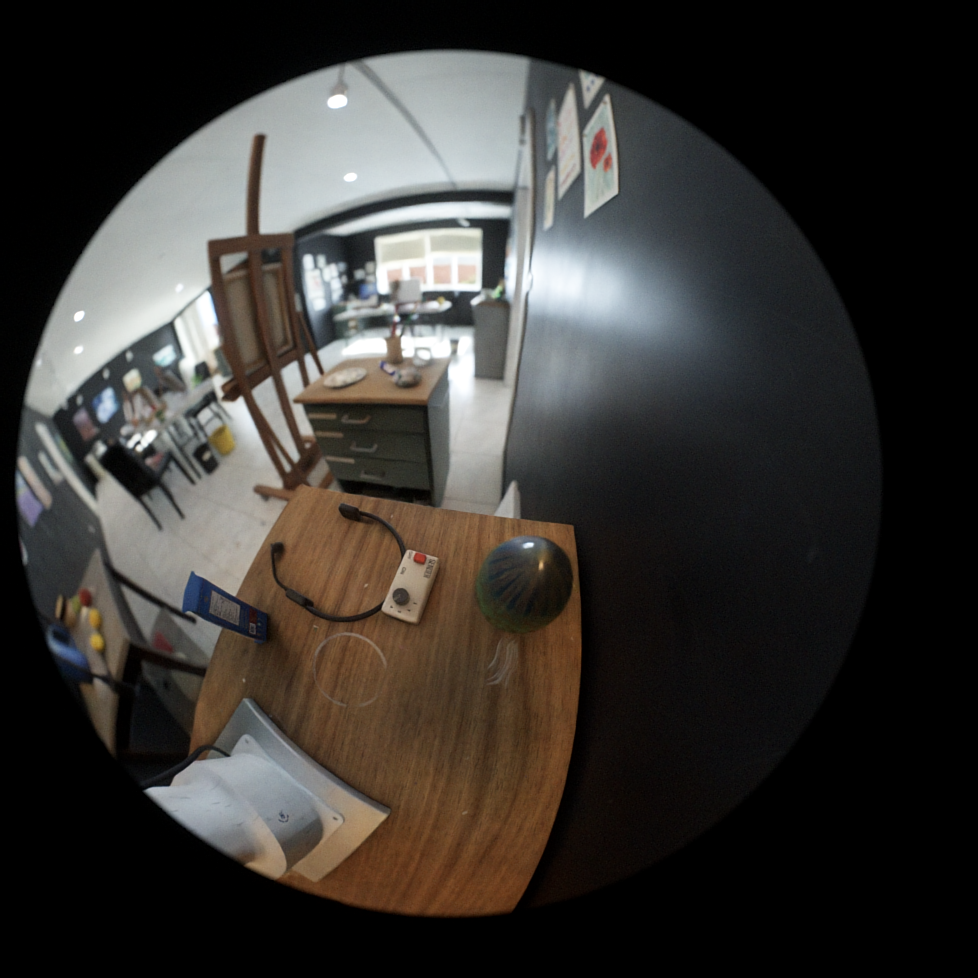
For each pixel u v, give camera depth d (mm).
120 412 2236
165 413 1205
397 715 150
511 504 814
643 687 93
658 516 139
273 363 917
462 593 238
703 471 95
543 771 101
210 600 124
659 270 100
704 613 72
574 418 356
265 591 223
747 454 60
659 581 122
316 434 892
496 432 1914
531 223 632
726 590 62
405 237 3522
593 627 195
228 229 987
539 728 136
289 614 209
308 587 234
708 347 78
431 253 3797
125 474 708
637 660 113
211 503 1401
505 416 2085
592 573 231
